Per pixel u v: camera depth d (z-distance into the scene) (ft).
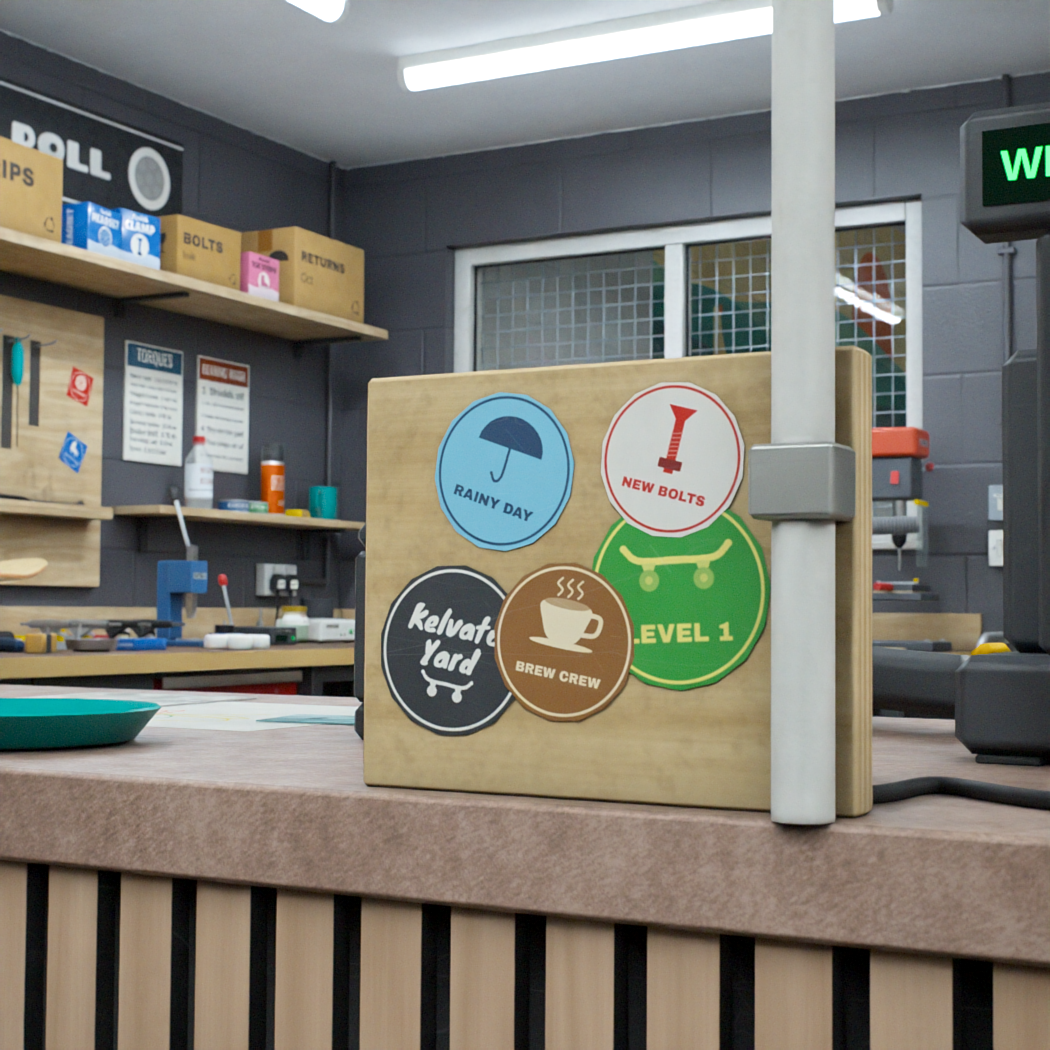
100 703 3.076
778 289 1.886
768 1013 1.899
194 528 14.908
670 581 2.004
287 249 15.002
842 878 1.839
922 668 3.249
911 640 13.514
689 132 15.264
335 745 2.860
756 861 1.885
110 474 13.988
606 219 15.618
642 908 1.948
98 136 13.906
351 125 15.520
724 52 13.419
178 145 14.779
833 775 1.859
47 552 13.231
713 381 1.992
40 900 2.451
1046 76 13.794
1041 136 2.632
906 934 1.803
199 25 12.888
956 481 13.994
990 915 1.763
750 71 13.885
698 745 1.980
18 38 13.163
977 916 1.769
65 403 13.427
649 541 2.019
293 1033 2.199
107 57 13.654
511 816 2.033
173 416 14.648
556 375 2.090
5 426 12.867
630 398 2.041
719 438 1.982
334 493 16.030
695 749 1.982
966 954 1.777
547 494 2.087
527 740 2.087
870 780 1.929
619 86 14.308
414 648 2.167
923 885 1.797
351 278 15.742
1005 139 2.658
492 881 2.041
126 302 14.029
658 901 1.939
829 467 1.834
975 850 1.773
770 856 1.878
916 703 3.264
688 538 1.996
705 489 1.988
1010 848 1.756
